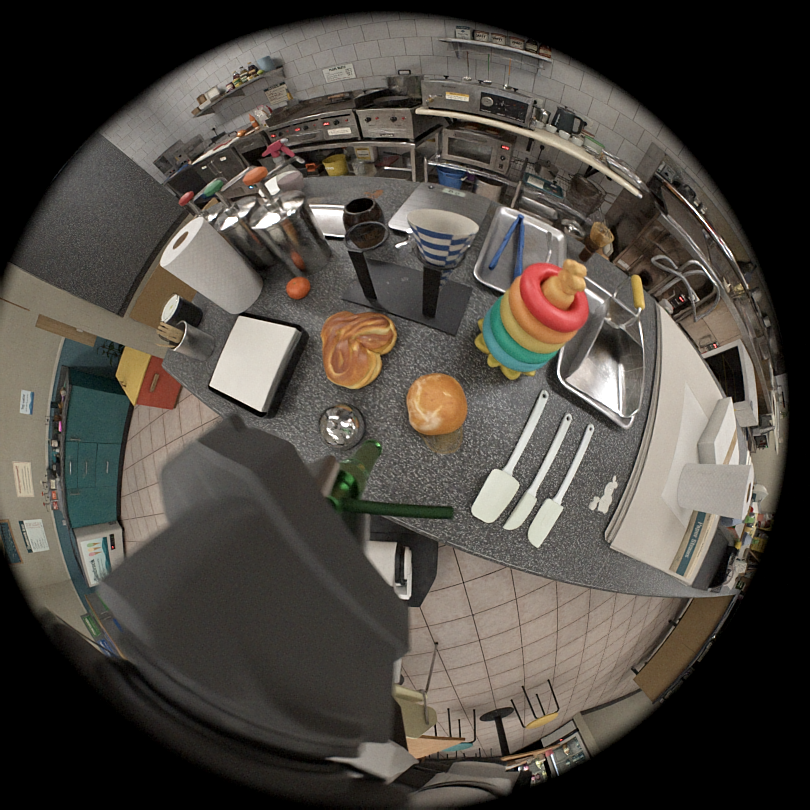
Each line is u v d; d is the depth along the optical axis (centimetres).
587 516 32.0
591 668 70.3
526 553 33.3
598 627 83.4
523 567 33.0
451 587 111.7
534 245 39.0
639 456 30.4
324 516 6.5
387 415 39.6
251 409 41.6
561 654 85.6
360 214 33.4
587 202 72.1
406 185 46.0
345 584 5.5
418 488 37.6
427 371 39.5
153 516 149.5
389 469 38.6
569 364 35.7
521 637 97.4
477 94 33.5
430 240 21.8
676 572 18.1
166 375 133.1
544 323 20.8
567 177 82.3
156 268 74.3
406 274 41.7
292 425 41.8
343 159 121.8
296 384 42.6
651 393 31.5
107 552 121.2
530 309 21.1
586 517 32.0
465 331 39.4
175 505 5.1
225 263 33.8
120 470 161.3
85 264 31.9
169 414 155.0
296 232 32.7
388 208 45.4
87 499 107.4
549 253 35.6
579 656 79.9
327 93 64.9
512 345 28.1
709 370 25.4
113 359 146.5
